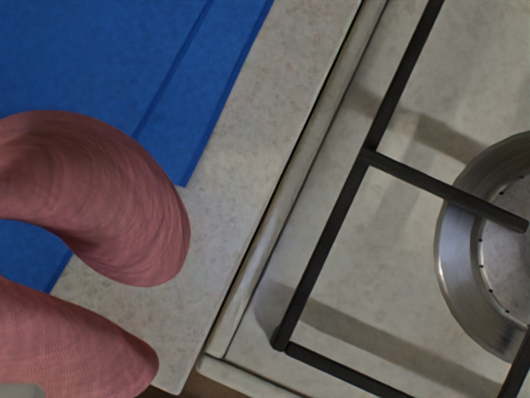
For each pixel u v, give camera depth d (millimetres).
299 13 749
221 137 745
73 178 419
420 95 799
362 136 797
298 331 791
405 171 753
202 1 744
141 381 431
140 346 443
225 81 745
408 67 764
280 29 749
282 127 746
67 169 416
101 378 413
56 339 386
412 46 764
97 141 471
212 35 745
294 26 749
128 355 425
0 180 367
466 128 799
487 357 794
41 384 402
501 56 802
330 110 792
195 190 743
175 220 562
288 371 790
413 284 794
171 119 742
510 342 791
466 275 792
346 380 755
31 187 385
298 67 748
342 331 792
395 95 763
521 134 799
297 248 794
